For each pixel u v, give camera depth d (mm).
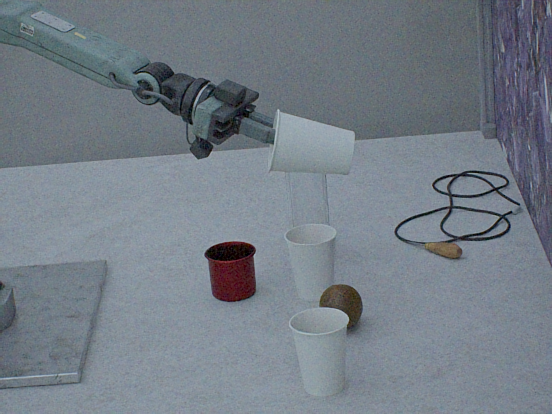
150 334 2514
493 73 3236
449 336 2417
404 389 2270
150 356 2440
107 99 3698
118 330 2538
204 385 2334
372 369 2336
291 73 3684
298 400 2265
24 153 3745
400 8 3630
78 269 2743
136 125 3724
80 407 2301
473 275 2623
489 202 2925
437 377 2296
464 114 3732
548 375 2273
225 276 2584
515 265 2647
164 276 2728
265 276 2691
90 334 2519
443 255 2699
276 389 2303
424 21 3643
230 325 2520
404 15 3636
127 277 2738
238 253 2650
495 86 3222
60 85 3683
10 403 2332
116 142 3740
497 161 3128
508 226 2794
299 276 2568
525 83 2774
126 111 3711
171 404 2287
